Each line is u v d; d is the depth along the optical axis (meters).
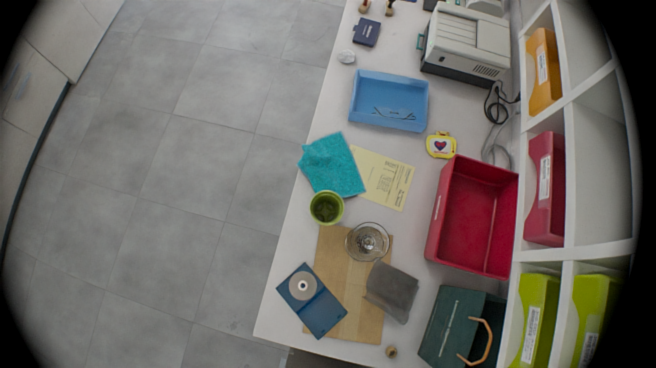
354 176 0.851
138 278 1.630
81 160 1.824
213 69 1.998
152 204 1.747
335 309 0.752
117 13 2.162
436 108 0.917
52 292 1.594
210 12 2.140
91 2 1.853
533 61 0.482
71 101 1.945
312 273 0.779
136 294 1.606
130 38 2.086
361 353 0.731
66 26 1.717
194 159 1.823
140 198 1.757
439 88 0.936
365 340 0.736
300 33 2.078
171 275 1.637
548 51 0.481
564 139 0.397
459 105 0.920
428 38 0.911
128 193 1.764
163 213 1.733
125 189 1.771
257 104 1.924
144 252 1.670
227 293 1.614
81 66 1.963
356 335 0.739
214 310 1.589
